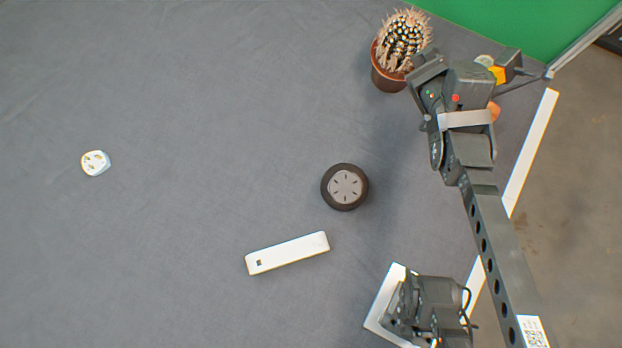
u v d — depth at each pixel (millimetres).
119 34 986
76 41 983
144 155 918
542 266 1741
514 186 898
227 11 997
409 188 896
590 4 759
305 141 922
